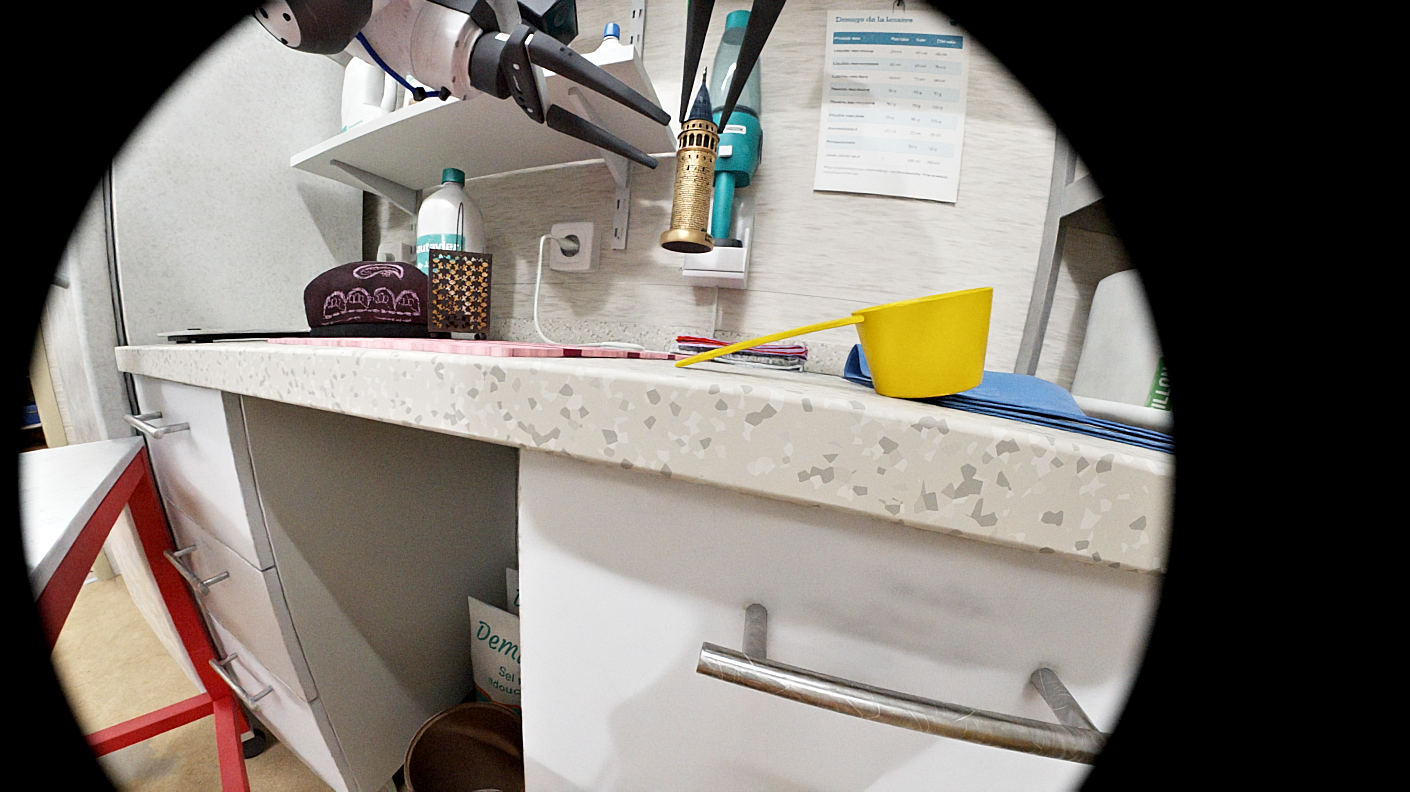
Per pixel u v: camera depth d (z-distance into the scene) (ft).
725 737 0.617
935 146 1.368
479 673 2.401
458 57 0.898
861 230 1.630
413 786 1.653
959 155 1.337
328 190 2.241
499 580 2.892
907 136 1.403
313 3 0.586
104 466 1.112
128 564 2.054
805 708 0.542
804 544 0.480
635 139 1.713
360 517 1.645
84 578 0.755
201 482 1.315
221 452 1.137
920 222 1.511
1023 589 0.379
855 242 1.658
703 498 0.519
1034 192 1.256
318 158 1.851
